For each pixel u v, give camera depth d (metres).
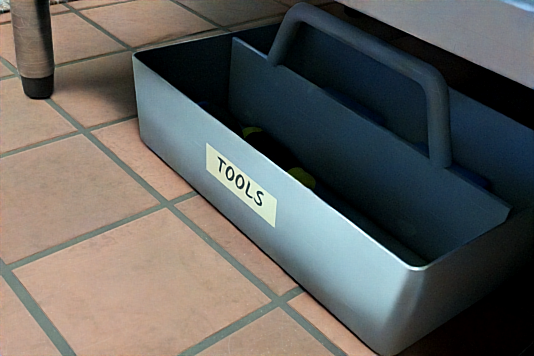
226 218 0.623
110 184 0.648
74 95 0.786
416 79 0.538
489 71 0.972
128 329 0.499
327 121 0.645
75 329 0.494
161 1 1.070
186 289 0.540
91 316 0.506
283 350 0.497
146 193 0.642
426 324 0.503
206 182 0.624
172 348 0.489
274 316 0.525
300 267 0.543
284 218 0.537
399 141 0.579
